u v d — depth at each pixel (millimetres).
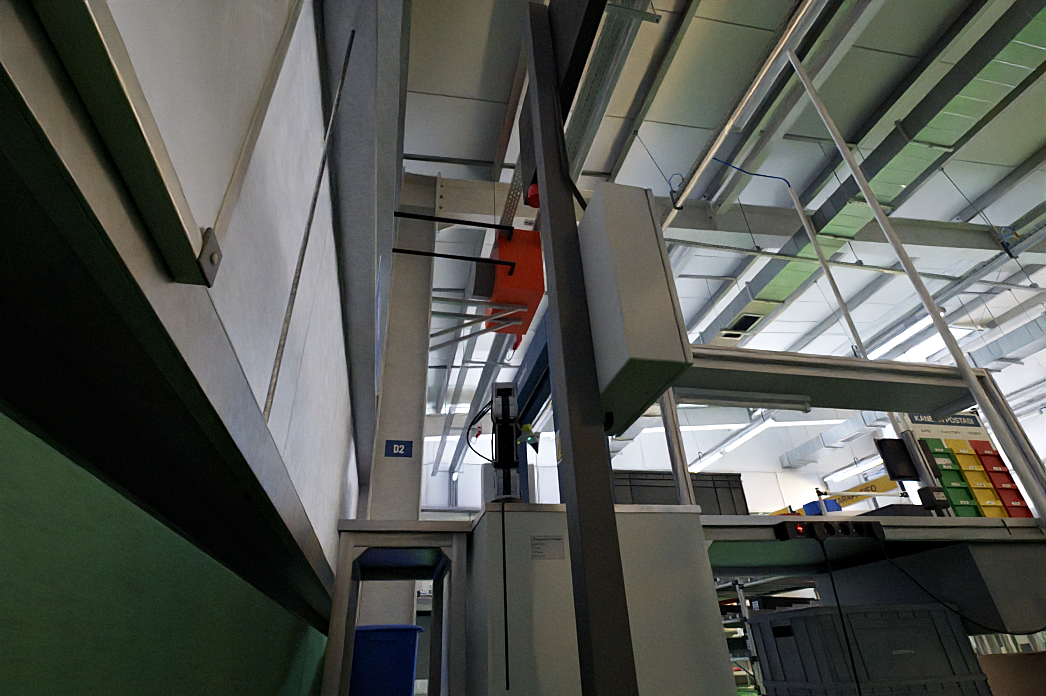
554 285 1379
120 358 490
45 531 305
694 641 1333
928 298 2397
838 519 1738
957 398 2369
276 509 727
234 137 390
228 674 703
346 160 1949
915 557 2060
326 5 1494
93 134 252
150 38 262
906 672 1730
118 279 301
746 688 5559
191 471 761
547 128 1702
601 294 1266
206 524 908
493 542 1352
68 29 214
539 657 1238
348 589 1415
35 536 296
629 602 1348
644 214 1326
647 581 1386
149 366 505
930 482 2330
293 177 1363
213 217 363
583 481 1100
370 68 1593
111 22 224
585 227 1425
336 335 2506
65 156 234
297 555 1007
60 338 458
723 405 2168
